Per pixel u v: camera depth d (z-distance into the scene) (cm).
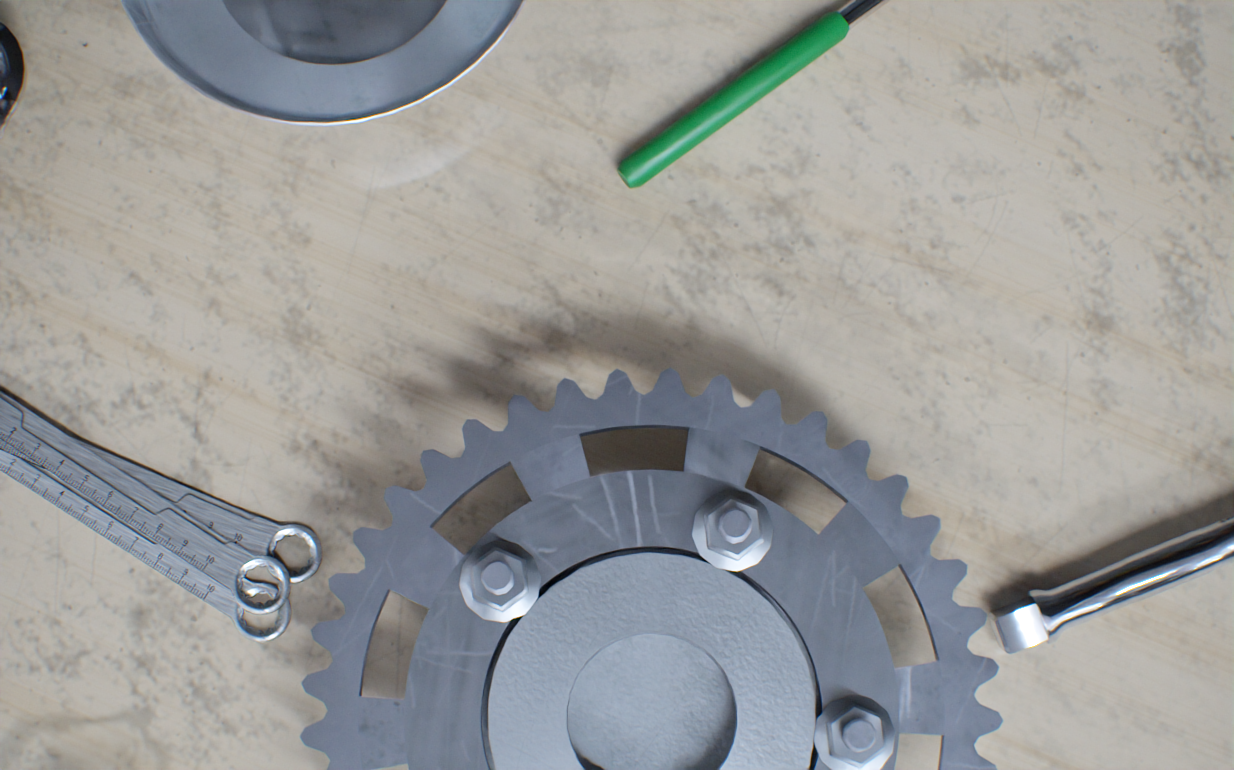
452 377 77.9
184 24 77.6
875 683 71.3
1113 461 77.5
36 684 76.3
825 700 71.2
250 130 79.2
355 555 77.0
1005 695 76.3
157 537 76.3
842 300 78.3
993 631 76.3
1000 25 79.8
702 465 72.3
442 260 78.5
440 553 71.8
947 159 79.1
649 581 71.6
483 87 79.4
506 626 71.5
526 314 78.2
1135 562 75.3
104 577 76.9
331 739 71.0
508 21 75.8
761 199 78.8
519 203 78.8
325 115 76.6
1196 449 77.6
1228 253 78.6
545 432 72.4
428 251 78.6
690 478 72.2
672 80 79.5
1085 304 78.3
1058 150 79.1
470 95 79.4
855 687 71.2
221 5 78.6
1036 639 75.2
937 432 77.6
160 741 76.1
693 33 79.7
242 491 77.3
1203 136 79.2
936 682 71.3
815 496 77.3
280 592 76.2
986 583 76.9
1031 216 78.8
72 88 79.4
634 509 72.0
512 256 78.5
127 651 76.5
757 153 79.1
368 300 78.3
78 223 78.7
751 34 79.7
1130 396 77.8
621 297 78.3
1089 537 77.1
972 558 77.0
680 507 72.1
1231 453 77.6
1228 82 79.5
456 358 78.0
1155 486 77.4
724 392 72.6
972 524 77.2
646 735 72.2
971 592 76.8
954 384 77.9
